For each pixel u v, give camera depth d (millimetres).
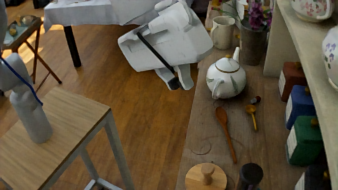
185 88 409
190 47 326
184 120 2076
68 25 2315
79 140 861
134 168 1762
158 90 2373
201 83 983
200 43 329
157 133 1993
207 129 811
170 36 350
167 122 2072
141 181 1680
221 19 1202
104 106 983
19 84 753
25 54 3119
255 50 1040
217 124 823
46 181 743
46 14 2287
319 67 469
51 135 882
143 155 1843
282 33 856
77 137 871
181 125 2039
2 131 2079
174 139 1938
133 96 2333
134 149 1889
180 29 322
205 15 2666
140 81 2490
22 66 692
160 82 2458
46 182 744
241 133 787
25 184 723
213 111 868
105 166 1784
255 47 1030
